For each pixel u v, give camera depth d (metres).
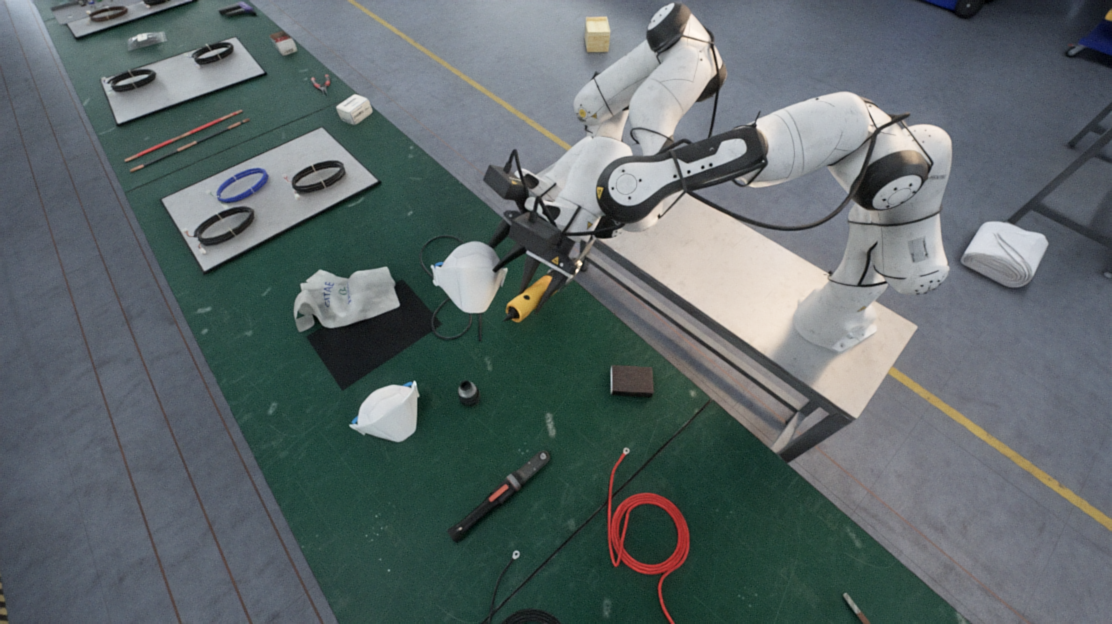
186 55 1.934
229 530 1.656
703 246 1.401
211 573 1.578
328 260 1.323
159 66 1.949
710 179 0.661
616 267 2.337
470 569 0.877
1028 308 2.170
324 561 0.887
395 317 1.208
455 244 1.353
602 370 1.115
